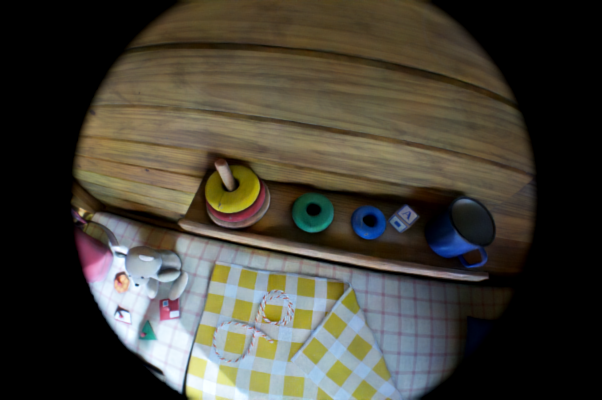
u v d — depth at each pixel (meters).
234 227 0.349
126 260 0.498
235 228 0.352
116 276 0.665
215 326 0.609
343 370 0.561
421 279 0.729
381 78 0.203
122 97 0.278
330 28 0.171
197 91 0.256
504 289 0.697
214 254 0.735
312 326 0.626
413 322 0.643
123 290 0.631
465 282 0.769
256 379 0.541
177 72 0.233
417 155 0.286
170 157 0.408
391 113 0.237
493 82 0.172
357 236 0.362
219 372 0.543
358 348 0.593
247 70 0.221
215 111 0.288
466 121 0.222
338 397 0.519
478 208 0.319
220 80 0.237
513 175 0.272
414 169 0.312
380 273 0.734
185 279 0.650
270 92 0.243
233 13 0.170
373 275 0.727
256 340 0.598
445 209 0.324
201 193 0.391
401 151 0.286
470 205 0.328
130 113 0.309
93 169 0.543
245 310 0.640
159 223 0.828
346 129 0.274
